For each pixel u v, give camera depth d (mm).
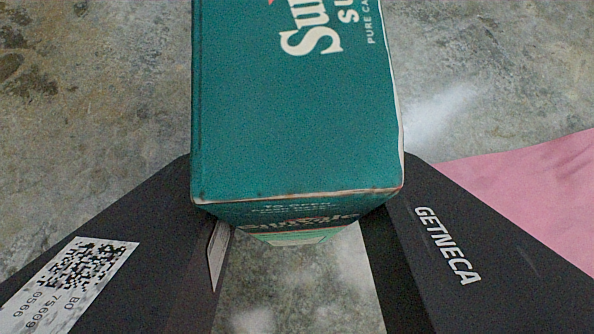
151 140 244
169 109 251
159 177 88
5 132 244
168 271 59
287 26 64
